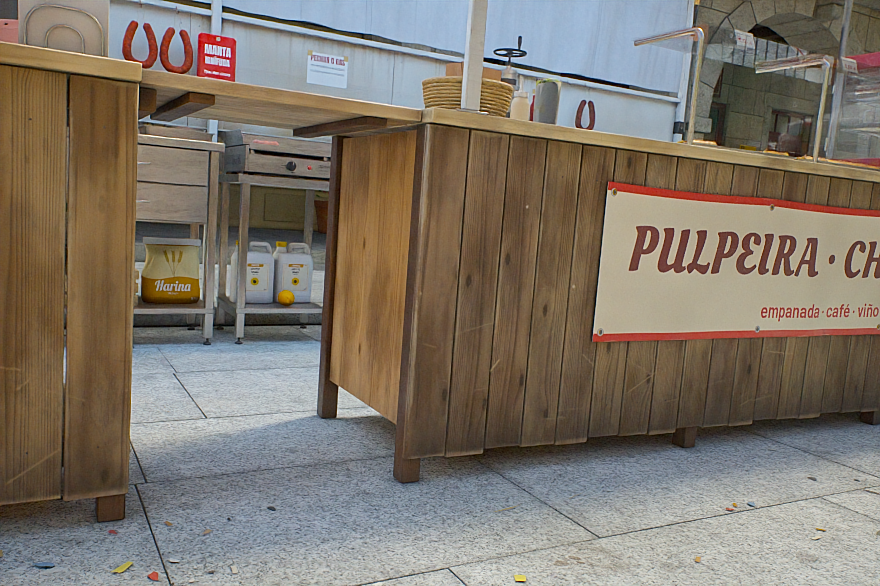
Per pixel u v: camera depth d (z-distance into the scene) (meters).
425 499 1.708
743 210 2.188
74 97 1.332
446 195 1.717
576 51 4.415
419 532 1.533
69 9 1.379
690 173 2.075
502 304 1.834
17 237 1.320
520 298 1.858
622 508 1.742
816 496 1.924
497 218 1.793
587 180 1.907
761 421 2.634
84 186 1.359
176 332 3.464
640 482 1.925
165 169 3.034
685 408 2.197
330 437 2.101
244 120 1.967
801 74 2.605
